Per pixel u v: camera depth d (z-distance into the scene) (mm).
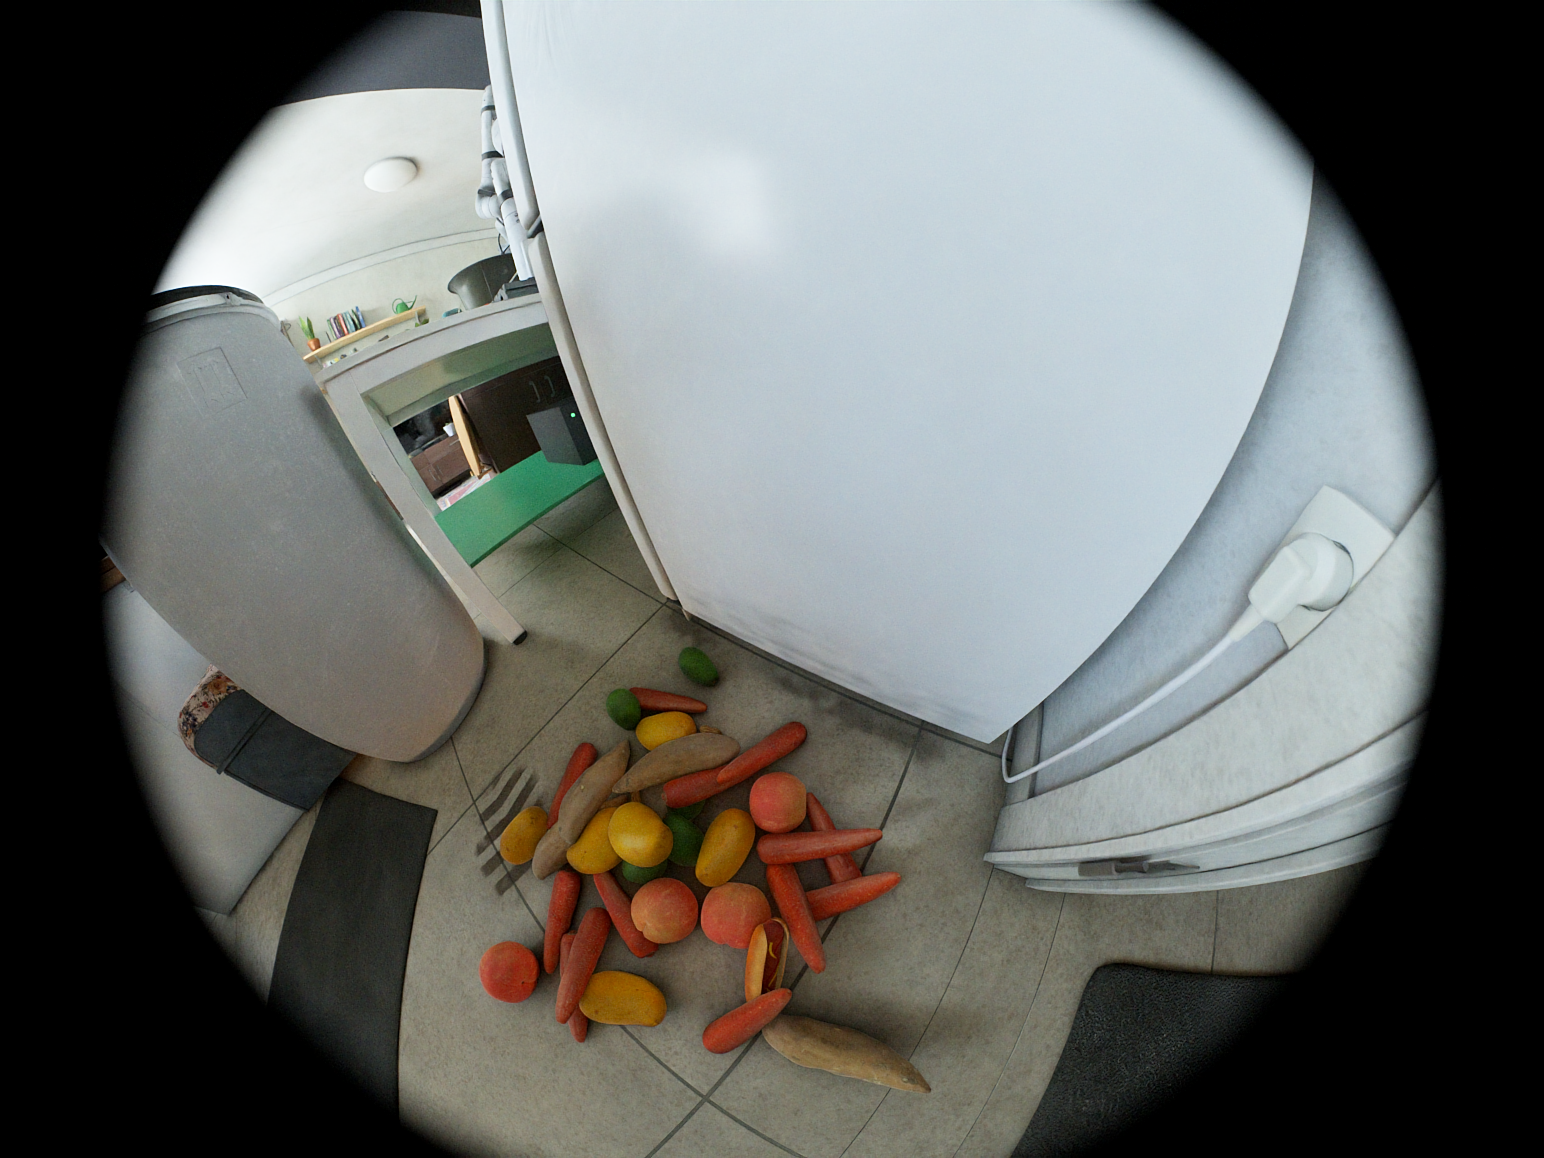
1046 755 282
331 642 234
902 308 129
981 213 79
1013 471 149
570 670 590
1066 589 165
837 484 227
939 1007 140
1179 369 65
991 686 259
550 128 104
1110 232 53
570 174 136
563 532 1075
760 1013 140
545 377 1294
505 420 1208
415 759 392
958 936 201
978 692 275
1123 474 108
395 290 1284
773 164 100
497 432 1193
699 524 365
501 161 248
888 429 179
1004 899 218
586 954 182
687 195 129
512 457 1302
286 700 161
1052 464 132
